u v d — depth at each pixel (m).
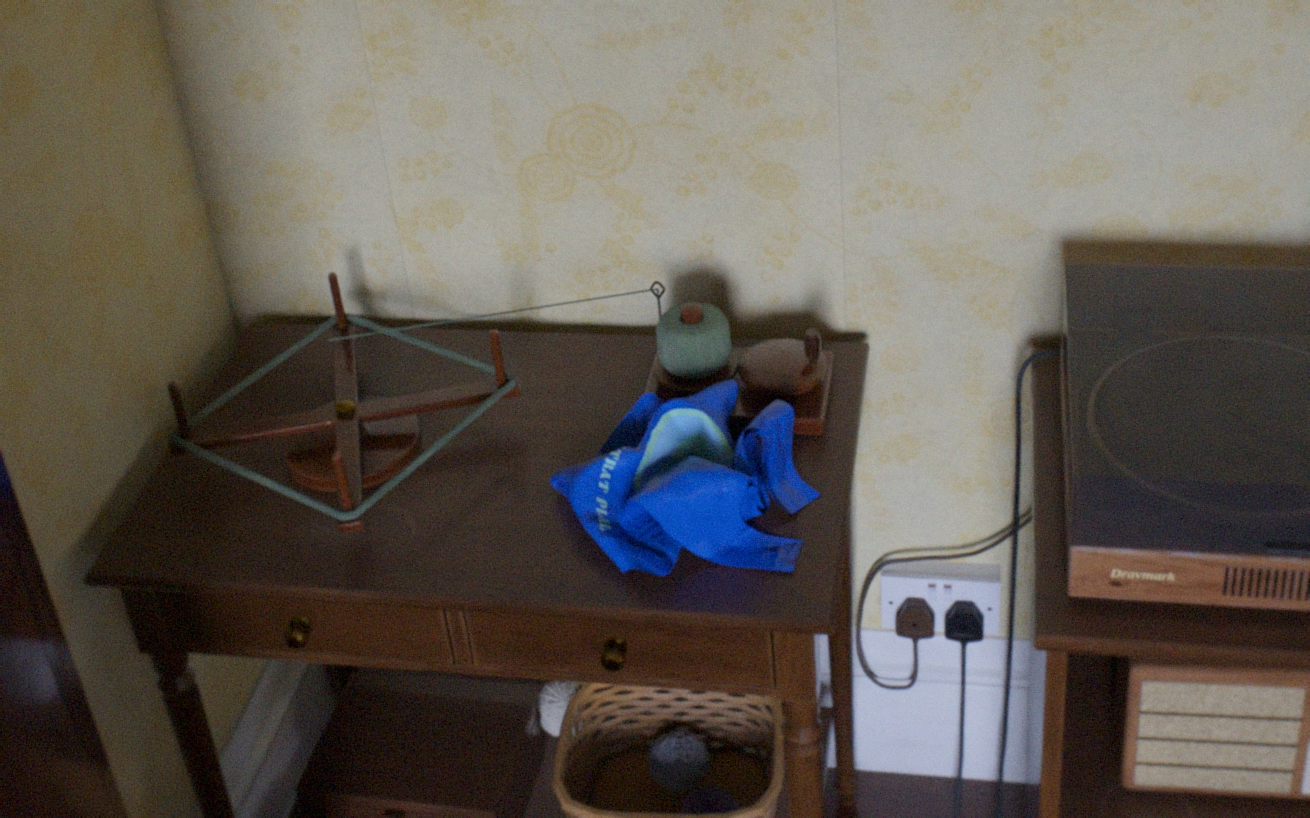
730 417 1.820
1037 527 1.699
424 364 2.027
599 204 2.004
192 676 1.873
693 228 1.998
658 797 2.119
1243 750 1.676
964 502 2.134
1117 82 1.810
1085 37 1.791
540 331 2.114
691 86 1.902
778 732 2.046
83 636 1.843
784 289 2.019
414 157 2.016
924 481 2.128
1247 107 1.799
